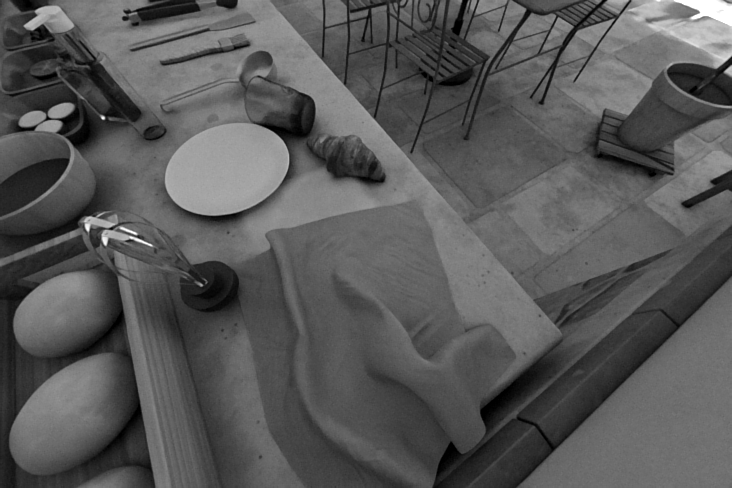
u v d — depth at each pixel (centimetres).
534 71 208.8
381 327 29.4
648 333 29.2
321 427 25.2
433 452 27.0
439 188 153.1
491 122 180.0
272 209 40.2
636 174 161.4
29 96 46.7
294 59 58.4
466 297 34.6
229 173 42.3
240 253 36.8
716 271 32.8
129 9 61.0
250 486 25.6
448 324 32.8
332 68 204.5
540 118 183.1
